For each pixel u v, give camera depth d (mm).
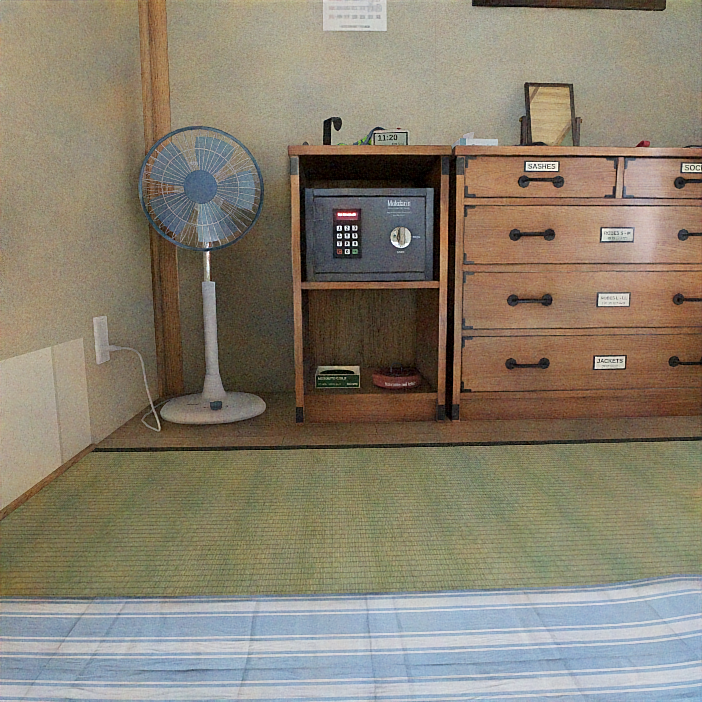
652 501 1011
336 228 1467
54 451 1161
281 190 1848
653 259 1490
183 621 513
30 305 1077
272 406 1739
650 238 1481
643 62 1823
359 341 1906
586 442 1355
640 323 1515
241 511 990
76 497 1051
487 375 1523
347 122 1823
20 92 1041
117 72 1523
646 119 1851
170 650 473
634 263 1508
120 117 1546
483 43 1799
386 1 1771
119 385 1526
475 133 1841
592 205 1474
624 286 1498
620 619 508
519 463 1219
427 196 1467
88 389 1331
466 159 1435
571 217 1466
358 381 1593
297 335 1486
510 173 1445
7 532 909
